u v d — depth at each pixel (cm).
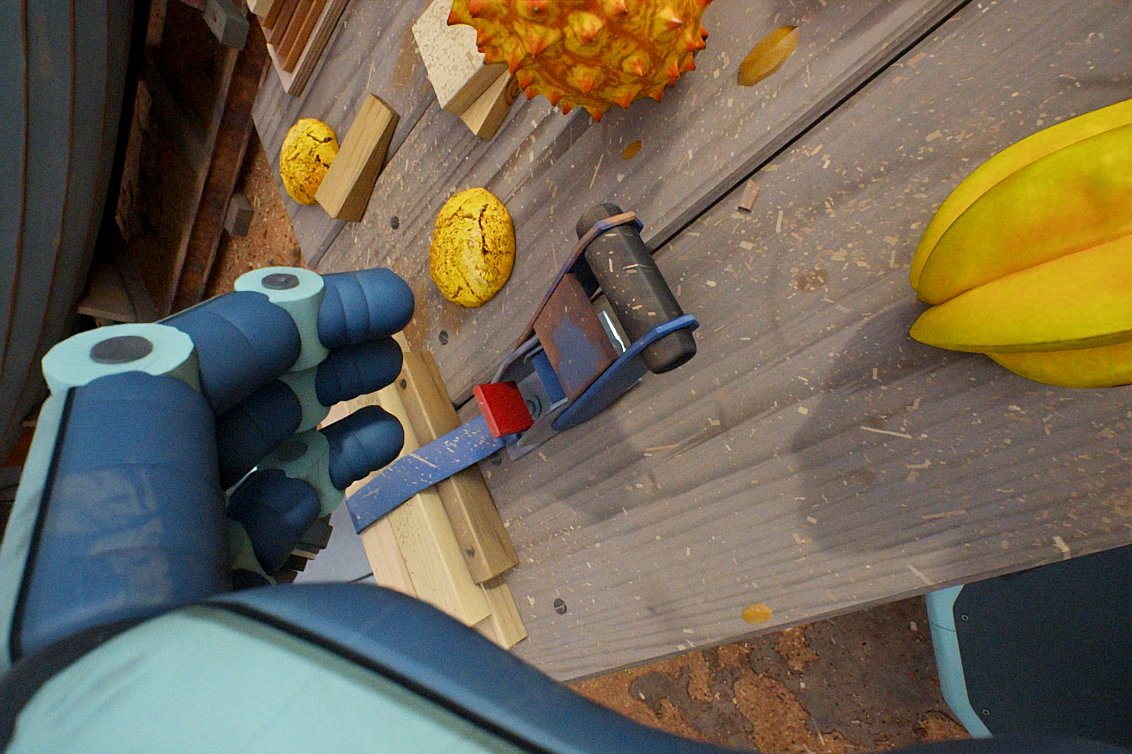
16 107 160.4
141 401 5.3
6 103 157.9
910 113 21.2
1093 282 13.7
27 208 180.3
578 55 19.7
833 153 22.9
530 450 33.8
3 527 430.4
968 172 20.2
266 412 8.2
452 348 38.0
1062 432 19.2
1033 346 14.4
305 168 44.3
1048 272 14.5
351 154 41.0
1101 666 60.7
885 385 22.3
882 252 22.0
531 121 32.5
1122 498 18.4
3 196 171.6
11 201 174.3
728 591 27.0
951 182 20.6
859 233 22.5
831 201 23.0
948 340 16.4
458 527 34.8
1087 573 60.8
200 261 234.6
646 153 28.1
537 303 33.1
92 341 5.9
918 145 21.1
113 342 5.9
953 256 16.0
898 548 22.4
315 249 48.0
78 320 281.2
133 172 311.9
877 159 21.9
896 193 21.6
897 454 22.2
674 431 28.2
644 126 28.0
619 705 130.9
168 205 280.8
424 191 38.7
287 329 7.4
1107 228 13.8
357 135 40.8
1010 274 15.4
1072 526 19.2
